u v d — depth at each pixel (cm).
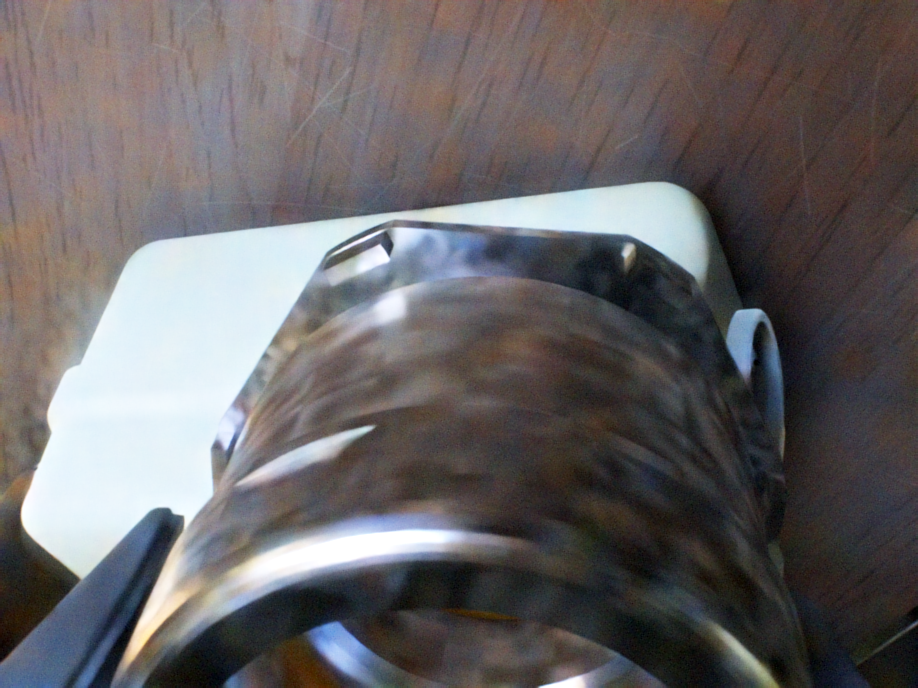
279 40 23.2
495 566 8.1
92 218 28.5
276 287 25.4
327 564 8.2
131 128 25.9
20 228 29.4
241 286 25.8
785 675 8.5
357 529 8.2
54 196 28.2
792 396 28.4
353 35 22.7
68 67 24.9
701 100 22.2
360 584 8.2
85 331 32.3
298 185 26.2
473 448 8.8
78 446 25.0
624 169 23.9
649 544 8.4
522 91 22.9
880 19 20.2
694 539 8.8
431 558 8.1
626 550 8.2
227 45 23.5
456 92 23.3
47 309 31.9
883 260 24.4
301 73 23.7
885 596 34.5
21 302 31.9
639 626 8.2
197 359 24.7
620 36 21.5
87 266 30.1
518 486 8.4
